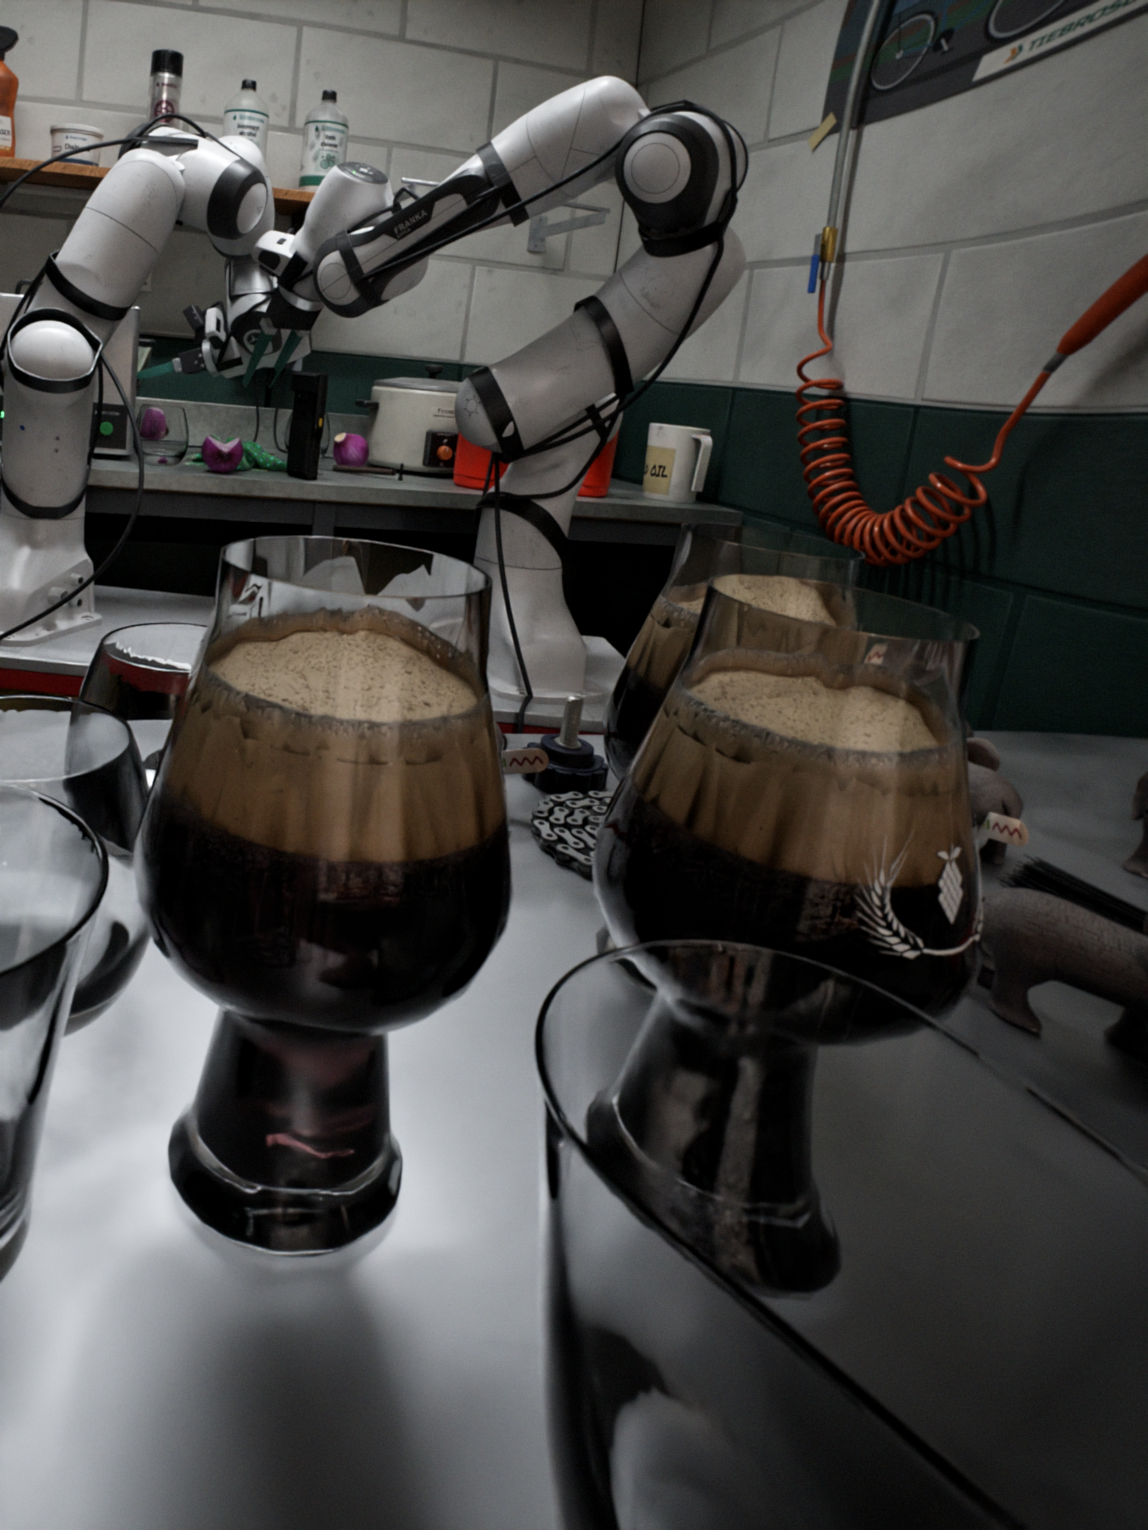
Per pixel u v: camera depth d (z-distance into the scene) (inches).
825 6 58.87
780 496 62.86
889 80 53.58
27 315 44.99
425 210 41.82
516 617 44.61
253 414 81.65
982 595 46.59
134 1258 8.79
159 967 13.61
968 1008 13.87
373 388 72.75
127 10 73.24
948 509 48.26
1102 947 13.14
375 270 43.37
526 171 40.01
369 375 83.37
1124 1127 12.46
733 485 67.87
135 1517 7.12
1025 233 45.67
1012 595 45.00
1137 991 13.04
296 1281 8.69
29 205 75.46
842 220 57.12
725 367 69.19
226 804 7.81
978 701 46.49
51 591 46.28
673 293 38.17
